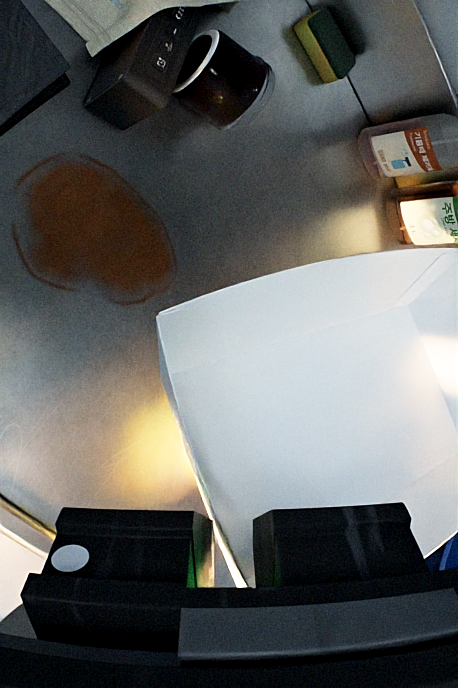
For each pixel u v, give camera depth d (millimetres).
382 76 613
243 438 210
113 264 383
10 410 324
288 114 541
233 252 487
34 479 339
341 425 235
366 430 241
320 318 236
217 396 211
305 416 227
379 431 244
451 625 57
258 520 131
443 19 506
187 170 435
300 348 237
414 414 258
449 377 269
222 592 65
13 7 277
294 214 558
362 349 255
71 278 356
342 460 229
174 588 65
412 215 701
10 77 290
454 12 489
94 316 374
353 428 237
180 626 58
